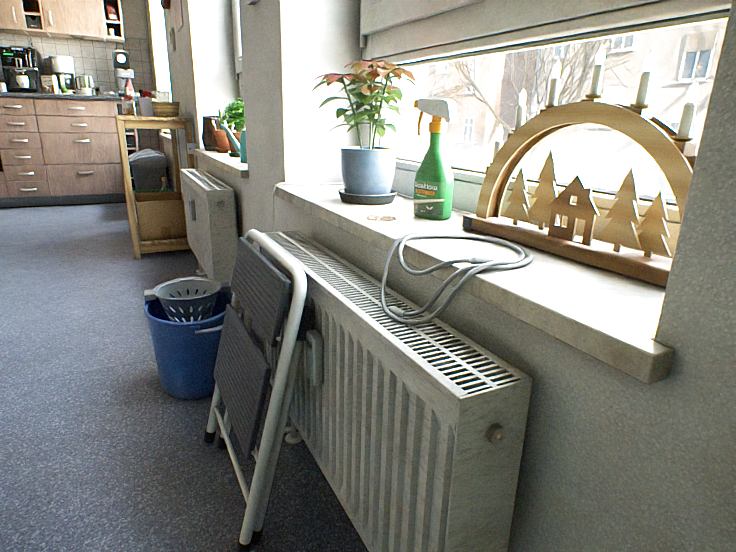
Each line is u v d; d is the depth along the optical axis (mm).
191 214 2168
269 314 873
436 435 559
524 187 765
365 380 706
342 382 802
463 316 691
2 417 1346
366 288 807
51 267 2644
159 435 1289
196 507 1056
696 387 409
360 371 730
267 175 1519
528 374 587
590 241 668
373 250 921
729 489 395
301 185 1366
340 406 816
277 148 1391
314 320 893
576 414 528
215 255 1890
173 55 3218
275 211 1486
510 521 596
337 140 1399
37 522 1007
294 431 1277
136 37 4674
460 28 968
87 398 1446
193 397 1450
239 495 1093
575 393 526
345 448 814
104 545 957
